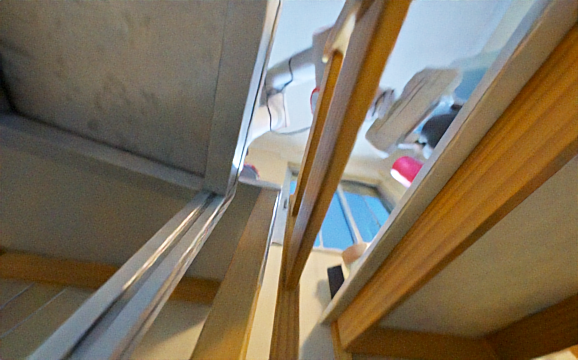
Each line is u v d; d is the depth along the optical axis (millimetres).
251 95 194
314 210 151
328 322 545
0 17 181
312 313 591
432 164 253
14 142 216
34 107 228
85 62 200
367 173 1995
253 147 1936
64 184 373
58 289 499
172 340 459
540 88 179
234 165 237
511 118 199
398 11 83
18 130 210
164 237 171
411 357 492
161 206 400
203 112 227
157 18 178
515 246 336
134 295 127
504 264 367
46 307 462
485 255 353
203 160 264
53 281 467
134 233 452
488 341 562
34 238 472
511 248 339
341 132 115
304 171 307
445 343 544
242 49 161
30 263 491
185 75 205
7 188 382
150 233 451
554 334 441
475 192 220
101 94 218
